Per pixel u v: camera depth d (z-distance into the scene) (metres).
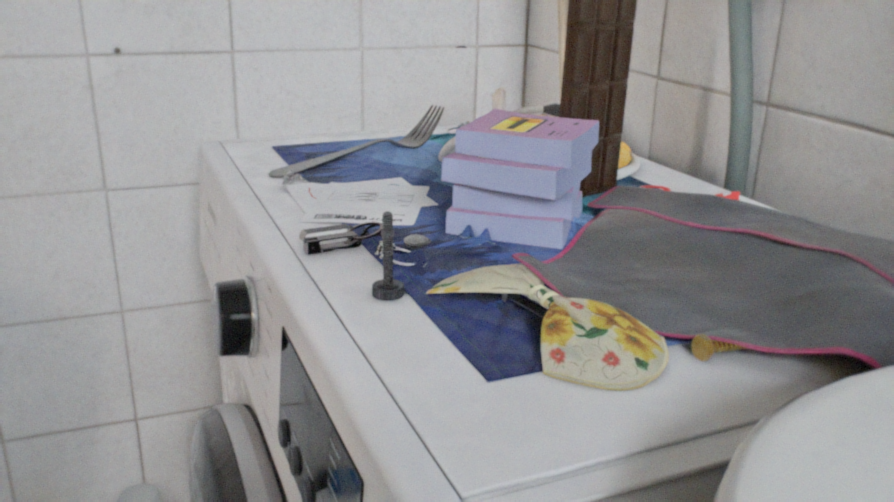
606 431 0.312
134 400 1.009
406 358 0.365
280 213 0.561
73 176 0.895
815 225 0.504
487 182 0.498
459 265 0.470
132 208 0.929
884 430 0.244
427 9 0.976
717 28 0.697
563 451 0.299
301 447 0.408
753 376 0.356
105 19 0.854
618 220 0.522
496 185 0.495
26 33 0.832
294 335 0.418
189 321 1.000
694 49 0.729
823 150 0.603
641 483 0.283
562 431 0.311
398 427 0.312
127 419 1.014
